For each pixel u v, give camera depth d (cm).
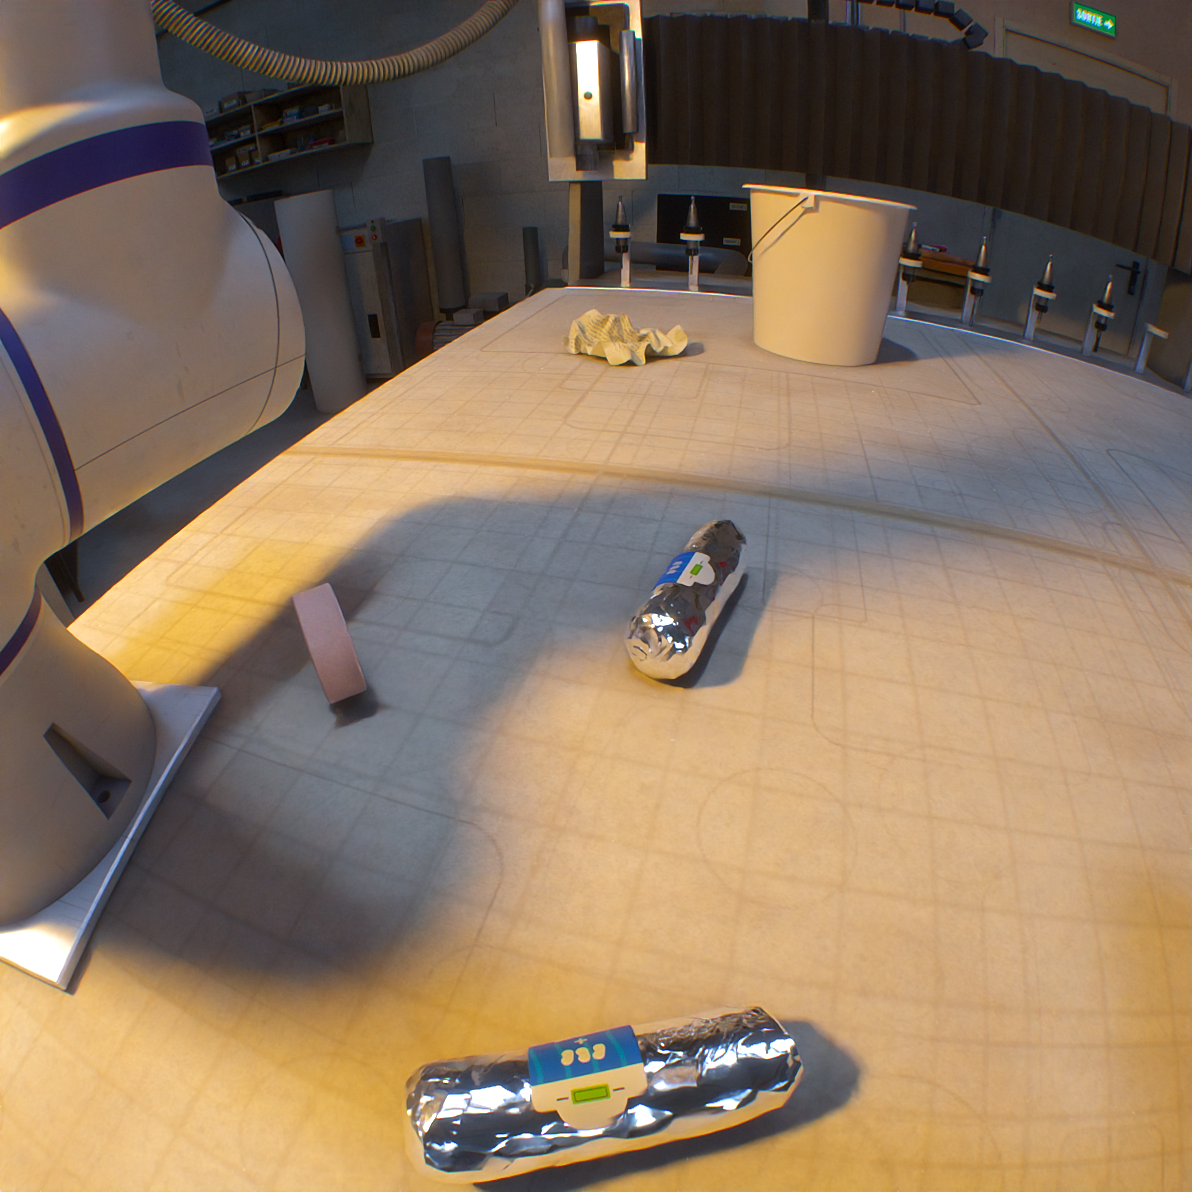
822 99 123.1
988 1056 19.3
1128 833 25.6
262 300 30.5
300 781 33.6
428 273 350.1
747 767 32.5
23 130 16.7
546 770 33.4
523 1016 23.6
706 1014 20.1
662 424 68.5
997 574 44.3
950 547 47.4
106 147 19.4
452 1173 16.4
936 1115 18.0
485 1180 16.8
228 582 49.7
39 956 23.8
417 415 75.6
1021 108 101.6
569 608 43.8
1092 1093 16.4
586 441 65.6
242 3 244.3
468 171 300.9
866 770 31.6
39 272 20.9
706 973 24.4
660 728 35.1
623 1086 17.6
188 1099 20.3
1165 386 104.3
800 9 171.0
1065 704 33.3
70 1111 19.0
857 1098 19.3
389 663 40.7
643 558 48.0
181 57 274.5
